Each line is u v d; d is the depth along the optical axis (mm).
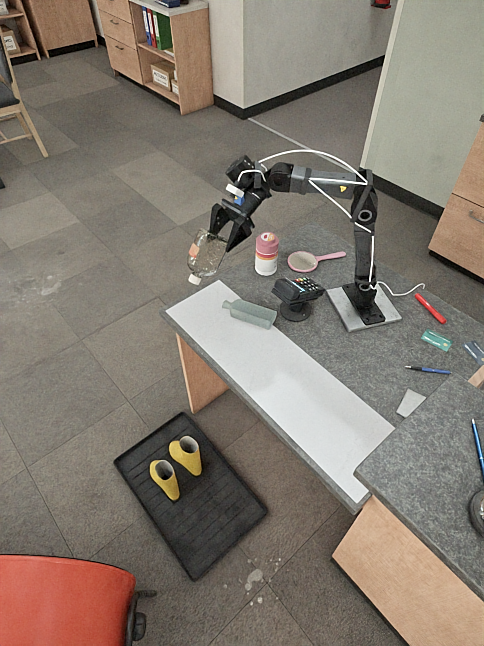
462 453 762
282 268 1575
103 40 5335
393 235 2885
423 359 1301
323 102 4297
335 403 1200
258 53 3733
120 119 4055
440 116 2637
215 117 4084
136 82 4553
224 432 1939
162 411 2010
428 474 737
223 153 3631
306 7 3793
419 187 2984
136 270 2662
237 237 1190
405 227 2943
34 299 2497
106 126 3959
